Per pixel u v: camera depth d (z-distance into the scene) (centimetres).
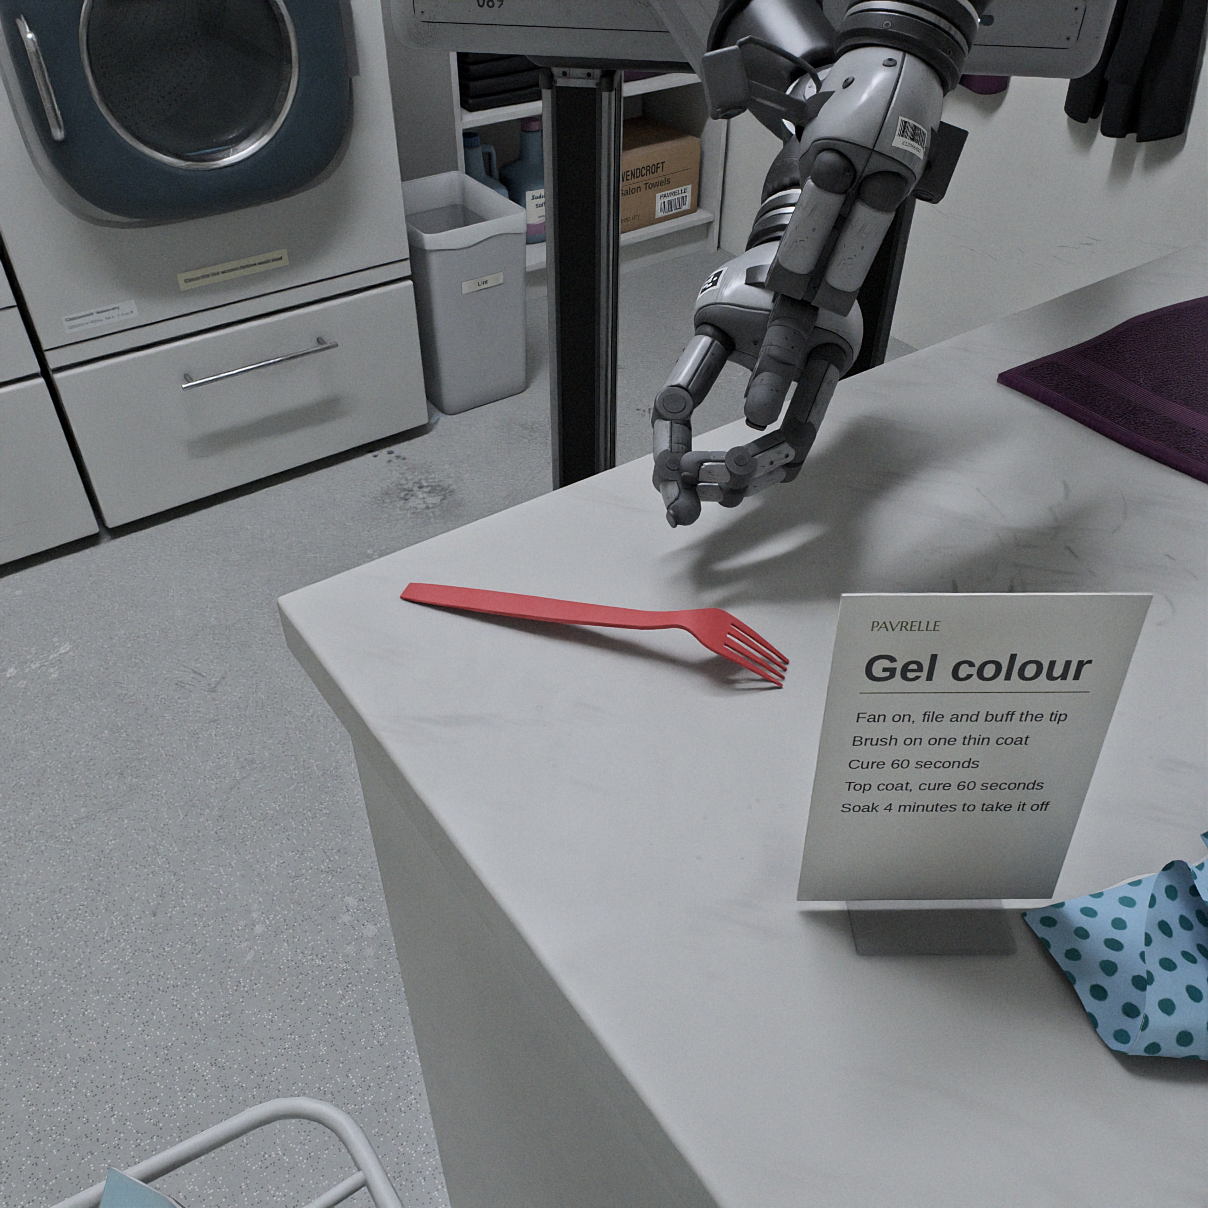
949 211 246.7
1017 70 89.3
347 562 203.0
